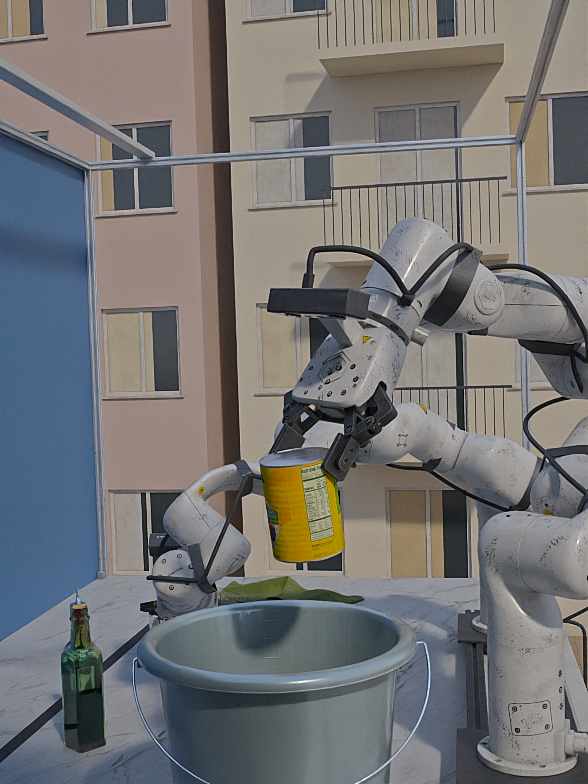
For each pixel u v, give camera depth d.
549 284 1.206
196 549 1.489
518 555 1.208
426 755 1.377
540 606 1.240
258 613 1.167
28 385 2.154
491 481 1.698
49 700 1.644
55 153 2.279
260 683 0.901
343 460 0.997
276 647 1.167
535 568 1.188
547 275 1.226
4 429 2.036
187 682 0.924
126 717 1.557
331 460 0.996
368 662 0.937
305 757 0.931
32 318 2.183
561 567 1.158
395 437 1.640
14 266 2.099
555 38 1.523
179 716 0.970
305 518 0.996
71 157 2.384
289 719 0.923
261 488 1.582
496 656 1.246
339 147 2.392
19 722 1.548
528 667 1.222
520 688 1.226
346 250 1.028
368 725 0.963
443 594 2.263
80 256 2.469
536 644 1.221
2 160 2.054
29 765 1.383
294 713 0.923
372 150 2.379
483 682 1.577
